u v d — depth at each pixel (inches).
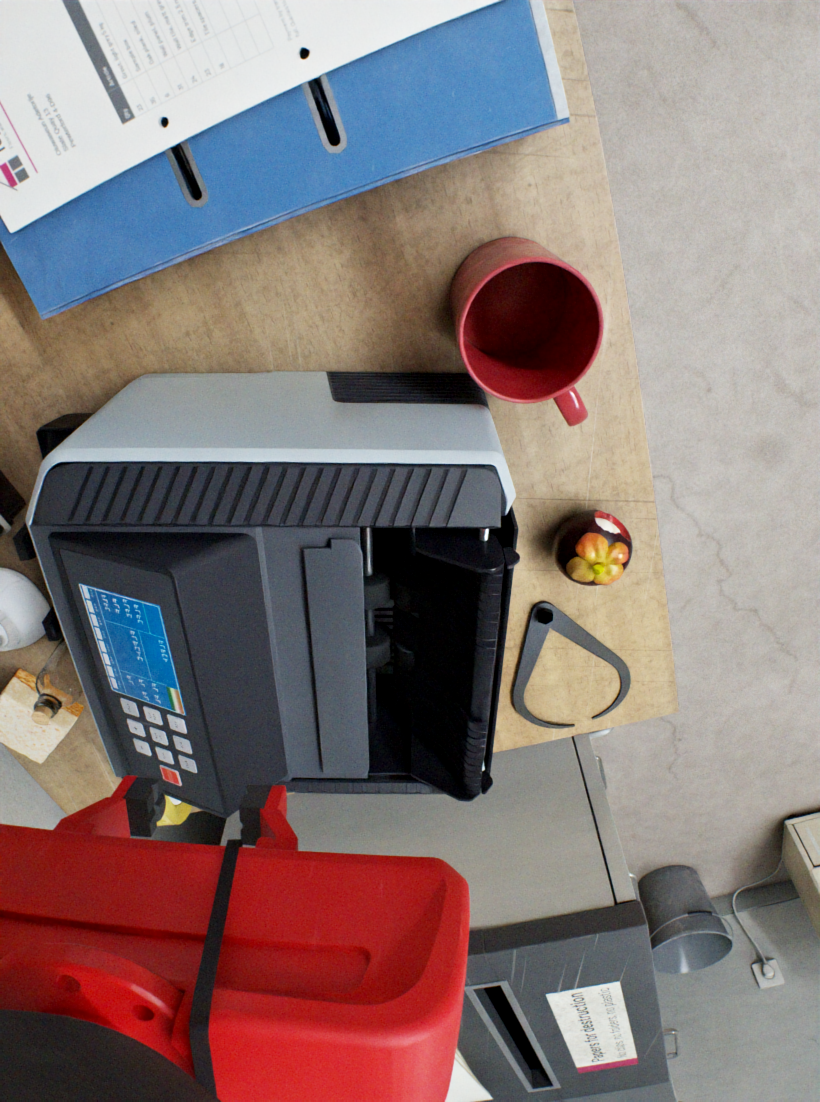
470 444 13.94
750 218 42.65
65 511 13.43
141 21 11.49
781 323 46.45
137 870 7.65
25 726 24.08
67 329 17.74
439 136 12.90
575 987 24.61
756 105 38.85
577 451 19.80
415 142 12.96
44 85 12.01
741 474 53.03
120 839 8.18
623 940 22.61
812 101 38.50
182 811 25.19
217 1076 5.60
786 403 49.74
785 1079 66.59
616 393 18.84
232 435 14.21
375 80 12.34
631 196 42.12
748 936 81.81
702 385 49.06
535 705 25.46
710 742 70.08
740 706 67.21
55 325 17.67
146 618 13.68
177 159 15.46
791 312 46.00
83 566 13.59
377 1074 5.55
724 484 53.52
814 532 55.98
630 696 25.24
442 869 7.94
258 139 12.89
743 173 41.12
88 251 13.98
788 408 49.96
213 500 13.48
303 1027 5.48
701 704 66.95
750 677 65.03
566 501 20.71
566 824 26.48
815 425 50.68
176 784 16.81
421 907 7.33
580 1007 25.64
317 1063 5.51
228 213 13.65
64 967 5.69
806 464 52.51
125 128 12.53
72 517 13.46
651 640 23.75
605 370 18.48
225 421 14.93
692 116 39.38
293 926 7.02
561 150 15.51
